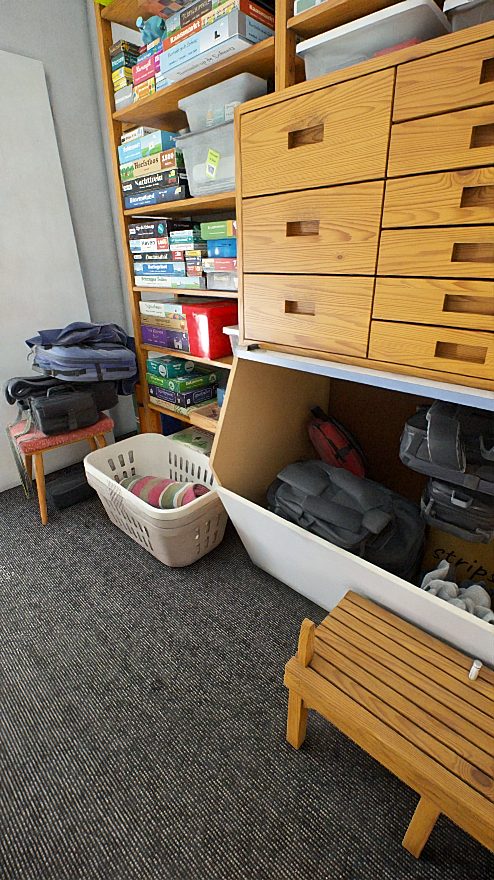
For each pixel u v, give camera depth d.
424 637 0.889
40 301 1.974
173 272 1.561
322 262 0.870
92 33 1.854
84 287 2.217
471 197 0.660
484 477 0.867
